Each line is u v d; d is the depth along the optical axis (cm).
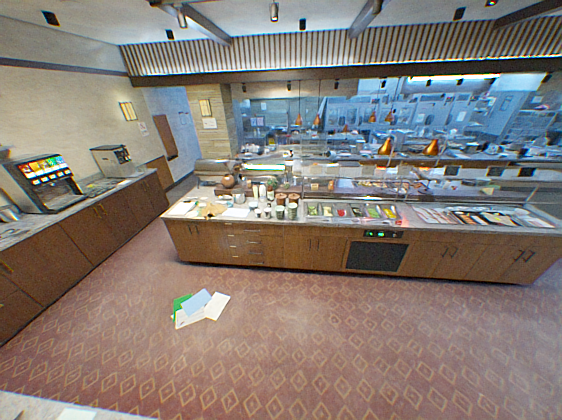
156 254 289.1
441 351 171.1
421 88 383.0
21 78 226.5
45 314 211.6
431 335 182.6
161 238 322.0
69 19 226.8
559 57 282.8
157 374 162.7
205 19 236.7
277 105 803.3
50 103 253.7
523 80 377.5
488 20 274.5
